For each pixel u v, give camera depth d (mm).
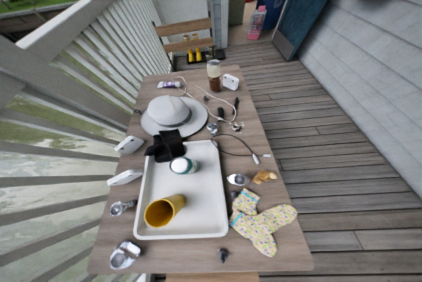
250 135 435
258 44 2047
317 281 698
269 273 731
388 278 678
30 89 352
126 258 266
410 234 755
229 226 311
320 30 1374
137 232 301
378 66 954
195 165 325
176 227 316
